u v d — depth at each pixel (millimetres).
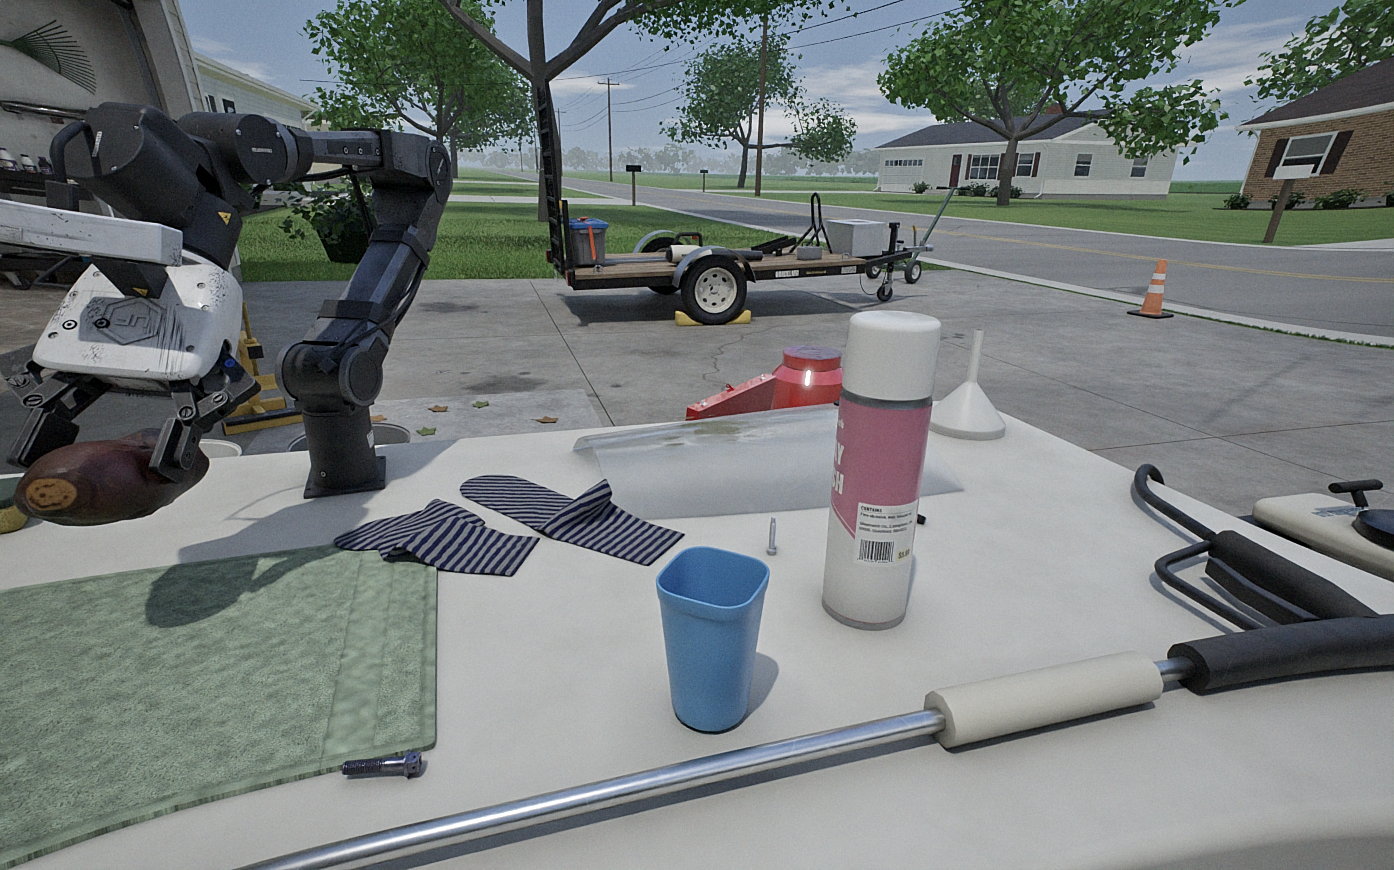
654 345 4784
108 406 3343
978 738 446
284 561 640
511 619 570
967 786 426
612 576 631
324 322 787
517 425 3213
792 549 683
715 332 5226
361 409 779
